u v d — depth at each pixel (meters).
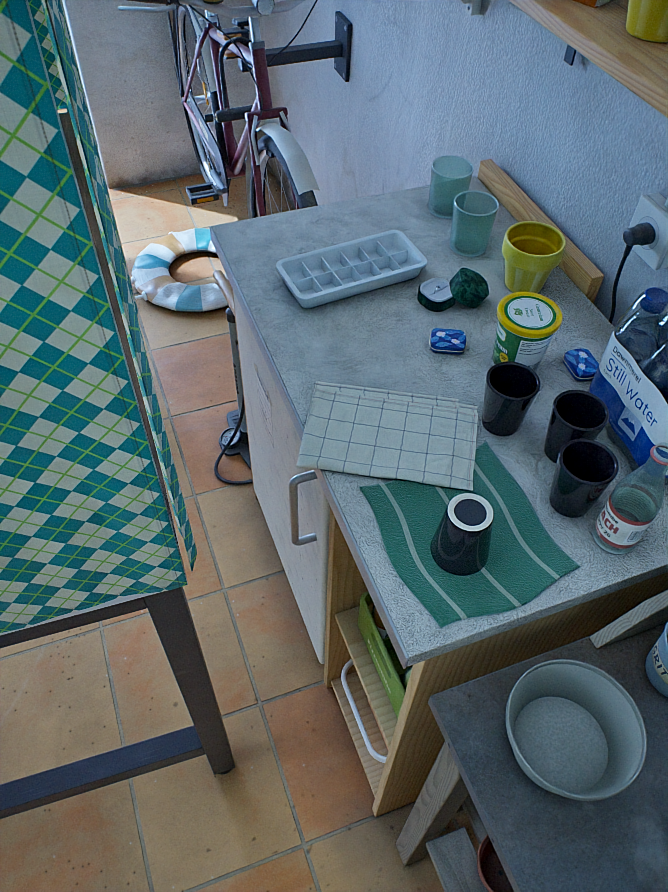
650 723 0.837
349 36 2.015
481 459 1.023
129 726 1.664
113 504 0.723
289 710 1.695
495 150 1.490
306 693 1.722
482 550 0.877
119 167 3.014
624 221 1.182
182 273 2.717
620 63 0.802
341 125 2.266
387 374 1.132
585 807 0.778
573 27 0.860
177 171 3.120
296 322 1.204
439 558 0.905
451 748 0.826
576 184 1.275
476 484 0.997
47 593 0.808
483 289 1.210
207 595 1.881
